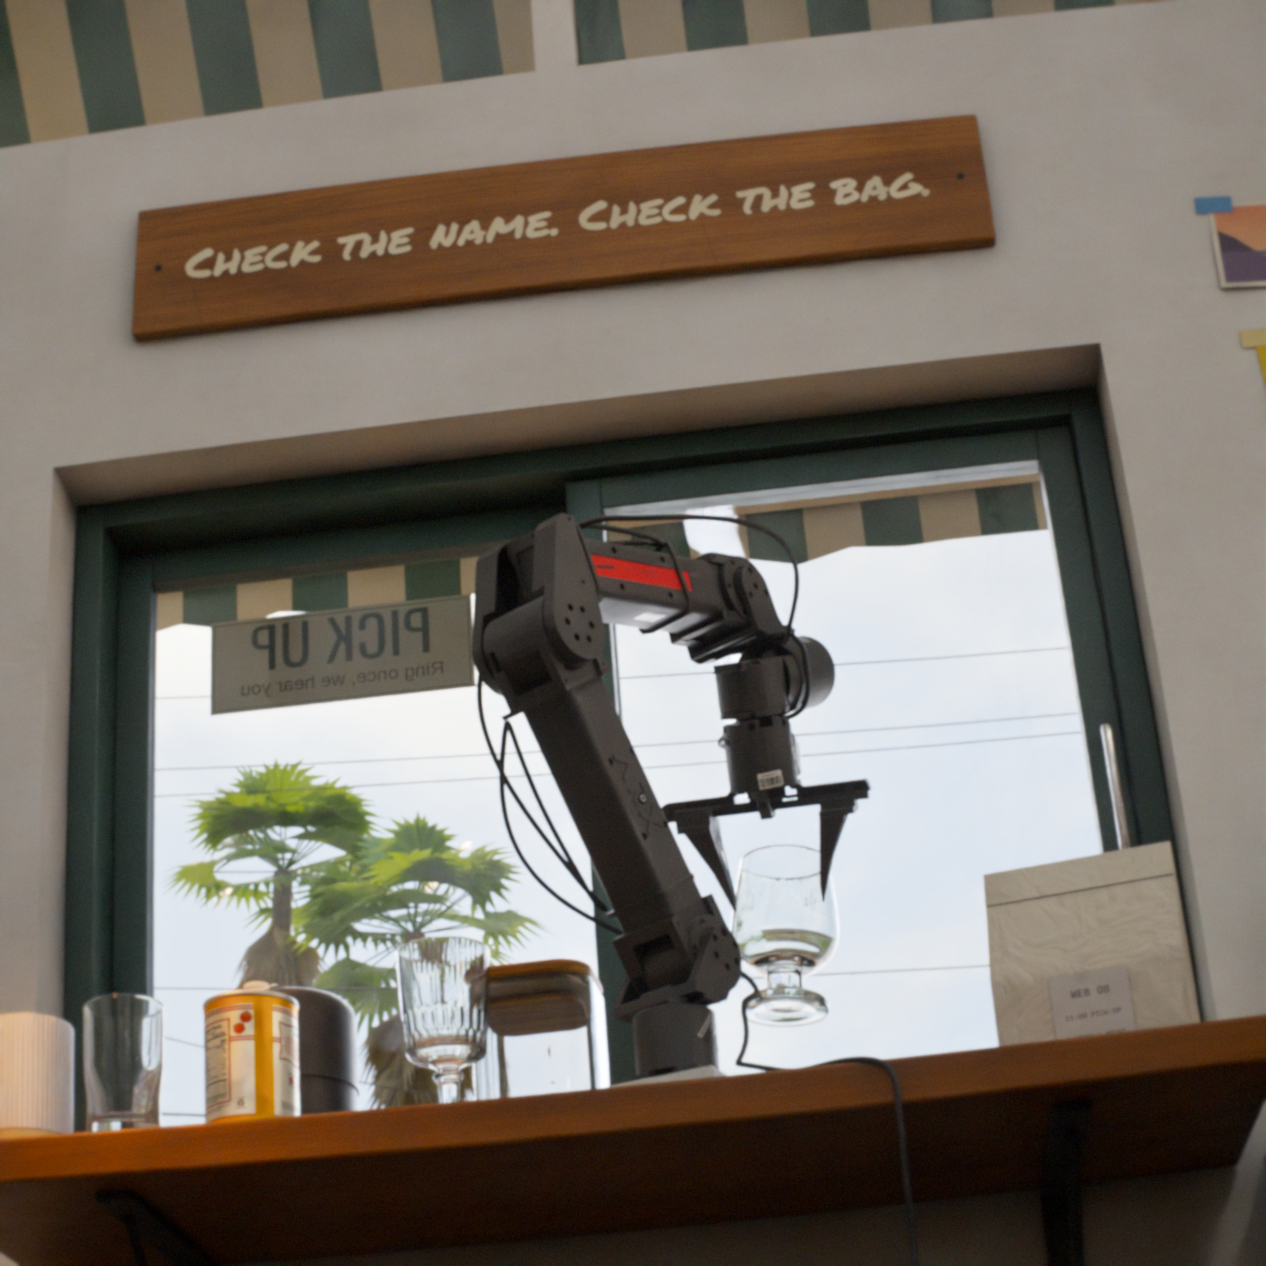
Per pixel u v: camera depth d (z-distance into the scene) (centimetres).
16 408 248.4
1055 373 242.1
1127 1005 190.8
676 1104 179.8
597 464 246.7
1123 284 240.2
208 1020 191.4
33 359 250.7
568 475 247.8
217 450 244.4
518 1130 180.2
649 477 247.3
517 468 247.5
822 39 256.9
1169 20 253.4
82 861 234.6
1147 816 224.8
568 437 246.9
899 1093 177.2
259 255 251.0
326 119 259.6
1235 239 240.9
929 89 252.7
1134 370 236.0
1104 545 236.8
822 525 356.5
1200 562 226.7
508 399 242.2
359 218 251.5
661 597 203.2
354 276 248.5
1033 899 199.9
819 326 241.8
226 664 250.1
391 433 244.0
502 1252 206.7
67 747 239.8
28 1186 183.8
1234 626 223.6
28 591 239.1
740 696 210.3
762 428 246.4
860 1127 182.6
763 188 247.5
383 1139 181.0
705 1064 185.8
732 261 244.3
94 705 241.5
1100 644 234.3
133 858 240.3
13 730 232.8
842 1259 203.3
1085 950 194.2
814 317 242.3
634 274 245.0
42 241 257.1
